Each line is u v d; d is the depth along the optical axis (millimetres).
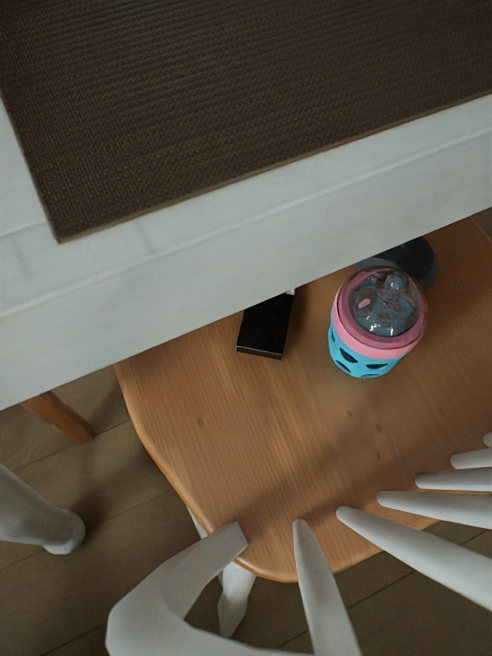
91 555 880
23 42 293
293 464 501
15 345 249
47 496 918
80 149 263
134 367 538
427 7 313
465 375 543
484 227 1174
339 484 495
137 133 267
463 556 214
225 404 524
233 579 602
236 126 270
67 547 842
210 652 164
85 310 251
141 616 222
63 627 835
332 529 478
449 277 591
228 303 309
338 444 510
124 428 970
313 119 274
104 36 297
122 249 241
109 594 856
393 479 498
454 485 423
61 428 874
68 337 264
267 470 499
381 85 286
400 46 298
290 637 837
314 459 504
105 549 884
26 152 260
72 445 958
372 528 343
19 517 604
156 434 510
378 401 529
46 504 704
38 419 973
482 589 189
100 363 301
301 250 295
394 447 510
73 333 263
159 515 909
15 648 821
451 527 911
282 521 480
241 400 526
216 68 288
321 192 258
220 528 440
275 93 281
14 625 834
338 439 512
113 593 857
